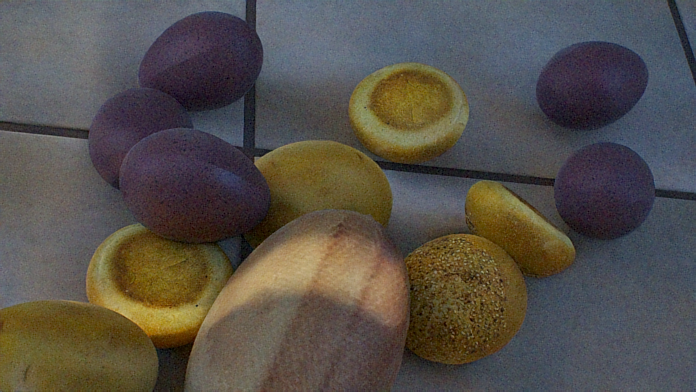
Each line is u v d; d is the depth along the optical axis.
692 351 0.635
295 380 0.480
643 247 0.678
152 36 0.706
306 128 0.683
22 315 0.486
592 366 0.613
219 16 0.640
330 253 0.521
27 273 0.576
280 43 0.727
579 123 0.702
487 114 0.725
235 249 0.613
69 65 0.675
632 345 0.628
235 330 0.498
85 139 0.641
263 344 0.488
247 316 0.501
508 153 0.706
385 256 0.532
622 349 0.625
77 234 0.597
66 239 0.594
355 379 0.495
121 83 0.675
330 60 0.727
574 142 0.725
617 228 0.632
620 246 0.675
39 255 0.584
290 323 0.495
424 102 0.666
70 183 0.618
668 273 0.669
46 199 0.608
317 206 0.572
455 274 0.574
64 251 0.589
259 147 0.666
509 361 0.604
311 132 0.682
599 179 0.625
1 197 0.603
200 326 0.539
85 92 0.664
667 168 0.728
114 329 0.492
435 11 0.782
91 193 0.617
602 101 0.690
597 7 0.823
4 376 0.476
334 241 0.526
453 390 0.584
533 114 0.734
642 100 0.766
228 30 0.633
